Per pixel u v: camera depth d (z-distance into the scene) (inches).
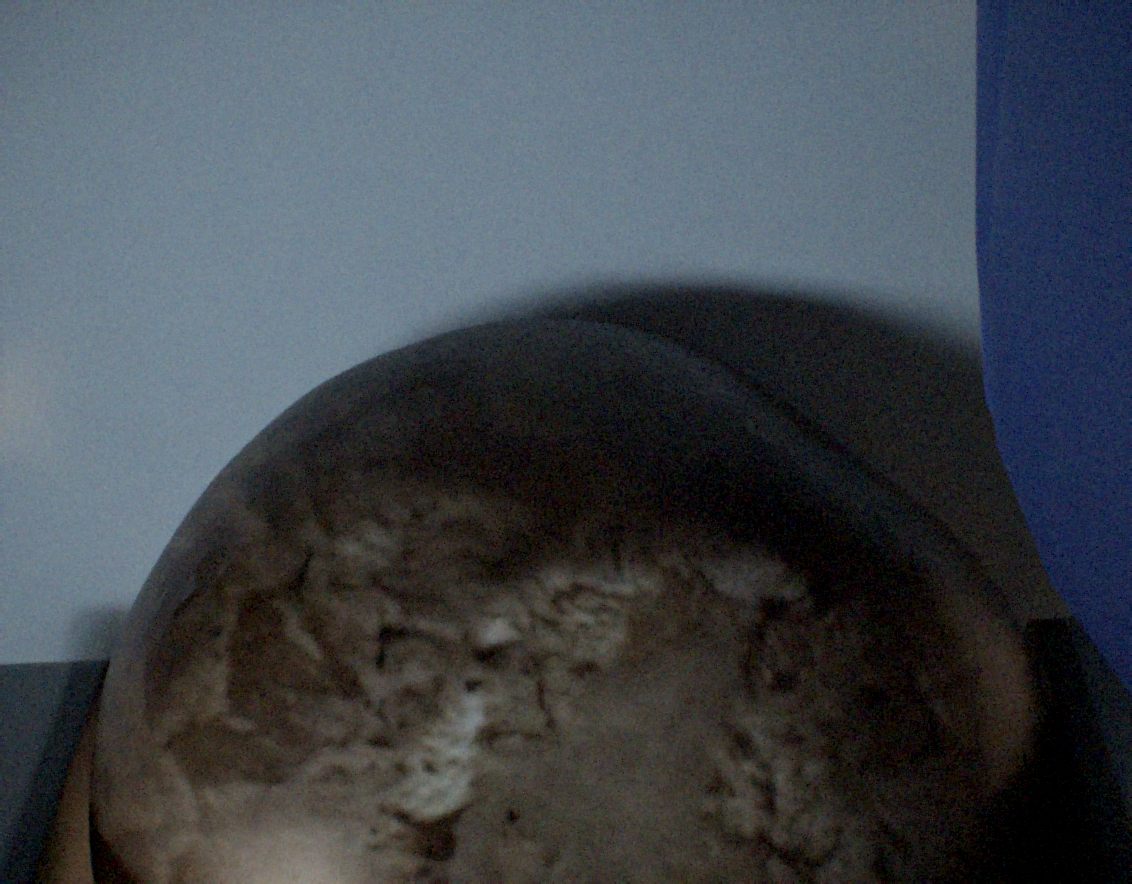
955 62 5.28
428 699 4.70
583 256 5.48
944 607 4.96
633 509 4.80
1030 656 5.21
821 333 5.57
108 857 5.02
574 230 5.45
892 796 4.75
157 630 5.02
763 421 5.08
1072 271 3.16
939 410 5.65
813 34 5.25
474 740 4.69
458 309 5.54
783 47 5.26
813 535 4.89
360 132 5.35
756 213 5.43
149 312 5.54
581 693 4.71
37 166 5.38
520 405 4.95
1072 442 3.24
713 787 4.69
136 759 4.95
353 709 4.72
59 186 5.40
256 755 4.78
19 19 5.23
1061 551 3.48
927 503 5.77
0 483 5.74
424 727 4.69
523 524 4.78
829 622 4.80
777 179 5.40
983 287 3.67
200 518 5.14
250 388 5.63
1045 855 5.02
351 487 4.90
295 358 5.59
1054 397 3.29
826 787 4.71
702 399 5.03
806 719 4.73
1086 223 3.09
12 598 5.88
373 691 4.72
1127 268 2.96
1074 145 3.12
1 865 4.94
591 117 5.33
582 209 5.43
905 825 4.75
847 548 4.91
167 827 4.87
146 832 4.91
